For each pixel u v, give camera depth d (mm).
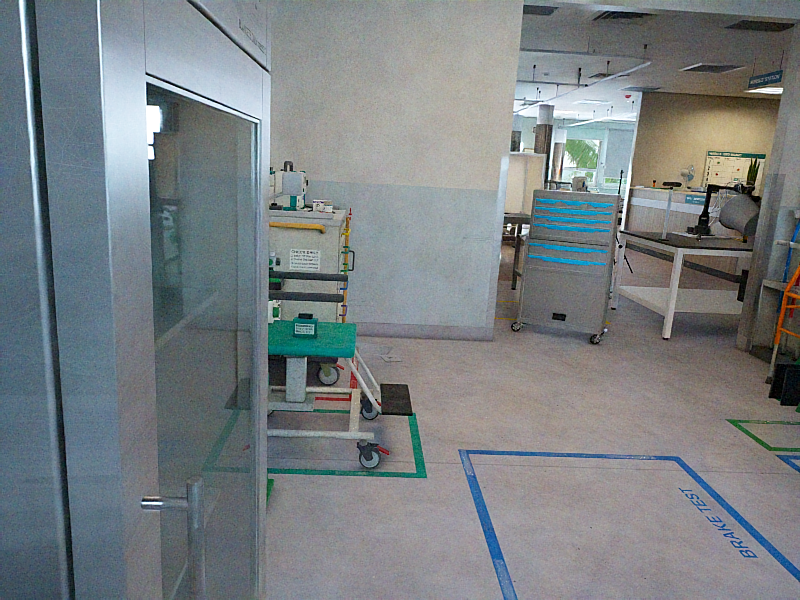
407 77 3974
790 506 2341
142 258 422
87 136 354
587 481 2446
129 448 414
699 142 10565
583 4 3938
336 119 4014
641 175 10650
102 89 349
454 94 4009
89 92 349
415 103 4012
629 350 4356
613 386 3582
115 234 375
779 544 2088
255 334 920
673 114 10443
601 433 2913
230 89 659
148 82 430
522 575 1851
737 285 7462
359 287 4268
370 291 4278
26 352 379
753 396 3546
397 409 2518
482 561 1907
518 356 4064
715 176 10691
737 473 2586
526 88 10857
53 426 391
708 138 10556
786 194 4245
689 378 3807
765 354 4255
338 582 1775
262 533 1034
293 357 2555
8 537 406
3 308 372
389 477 2390
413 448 2646
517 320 4668
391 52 3937
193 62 520
